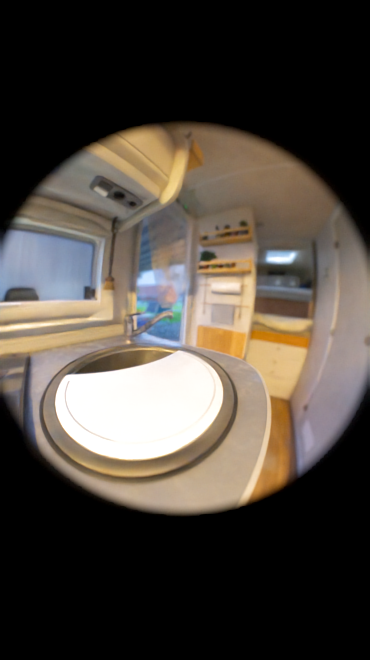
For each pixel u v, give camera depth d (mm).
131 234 590
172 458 100
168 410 176
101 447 97
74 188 200
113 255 461
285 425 800
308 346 1001
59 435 90
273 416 938
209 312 1074
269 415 158
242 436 129
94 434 110
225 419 160
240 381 265
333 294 633
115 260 552
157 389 226
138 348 448
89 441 99
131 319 493
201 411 177
